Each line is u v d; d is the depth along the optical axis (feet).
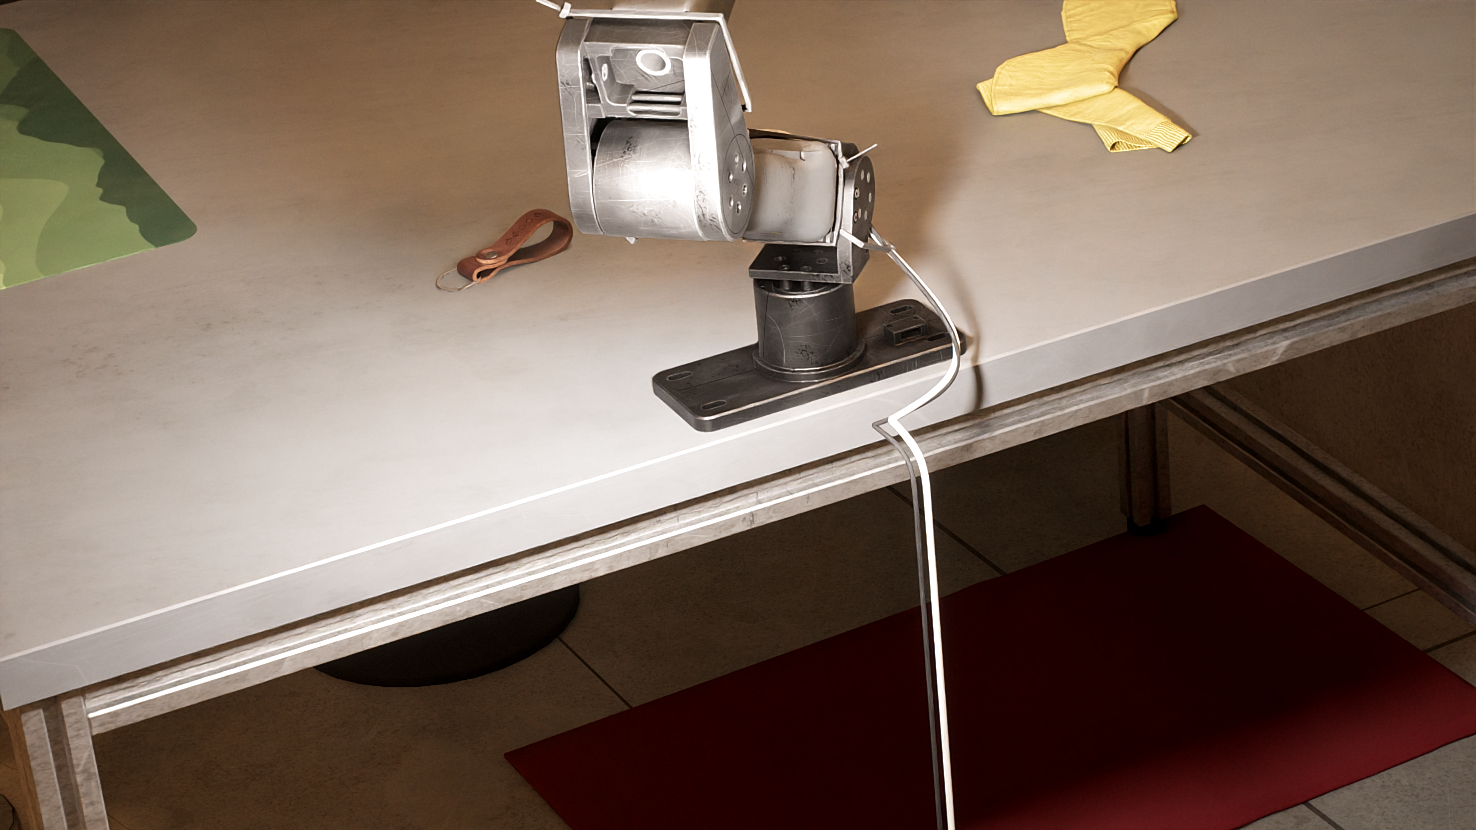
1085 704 11.131
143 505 7.073
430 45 9.163
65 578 6.837
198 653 6.805
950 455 7.410
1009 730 11.036
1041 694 11.204
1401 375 11.726
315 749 11.326
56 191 8.517
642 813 10.805
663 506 7.104
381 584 6.885
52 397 7.539
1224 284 7.528
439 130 8.654
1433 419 11.636
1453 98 8.289
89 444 7.330
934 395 7.106
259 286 7.944
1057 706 11.135
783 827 10.675
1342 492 10.741
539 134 8.577
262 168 8.541
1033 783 10.759
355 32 9.292
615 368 7.428
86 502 7.105
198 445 7.283
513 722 11.366
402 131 8.669
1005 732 11.028
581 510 7.022
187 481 7.147
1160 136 8.187
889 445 7.331
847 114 8.520
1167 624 11.509
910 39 8.910
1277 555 11.835
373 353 7.592
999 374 7.344
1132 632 11.481
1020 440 7.475
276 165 8.549
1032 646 11.462
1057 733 10.998
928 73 8.703
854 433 7.240
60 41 9.424
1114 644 11.429
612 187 6.314
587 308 7.696
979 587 11.808
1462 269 7.830
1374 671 11.153
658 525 7.191
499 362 7.500
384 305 7.799
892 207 8.023
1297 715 10.971
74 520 7.042
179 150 8.686
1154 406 11.818
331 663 11.707
